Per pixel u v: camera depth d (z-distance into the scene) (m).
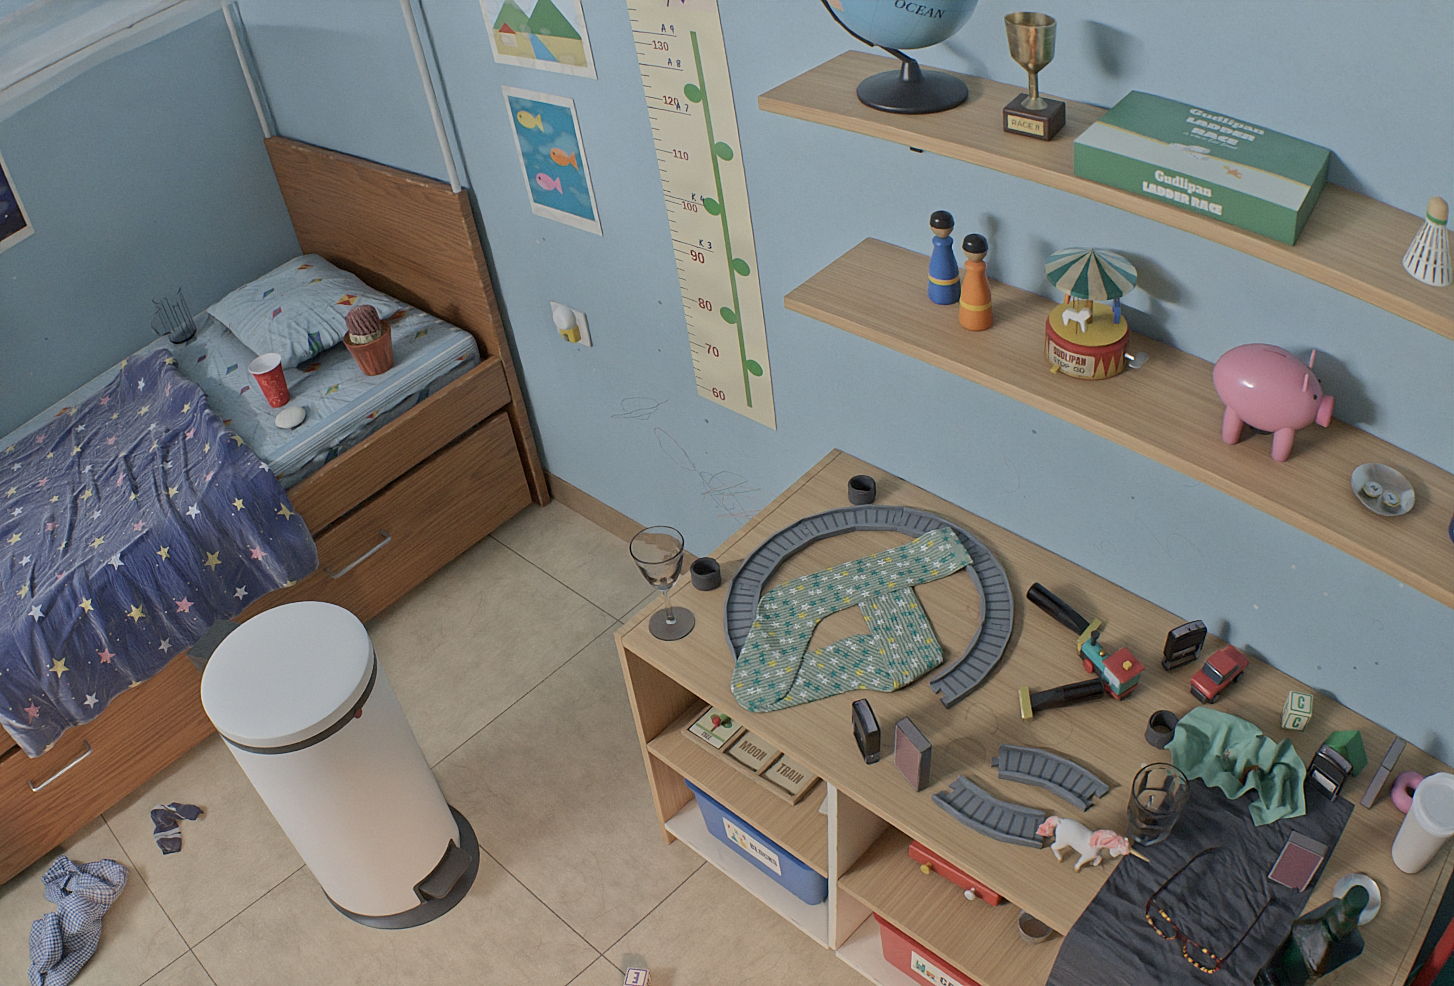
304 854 2.021
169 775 2.520
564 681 2.499
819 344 1.852
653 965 1.923
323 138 2.854
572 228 2.227
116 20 2.622
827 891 1.847
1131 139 1.012
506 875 2.143
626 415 2.475
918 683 1.540
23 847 2.303
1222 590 1.400
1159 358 1.262
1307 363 1.109
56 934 2.091
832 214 1.655
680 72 1.724
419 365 2.597
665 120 1.822
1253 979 1.045
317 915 2.152
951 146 1.158
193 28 2.771
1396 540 0.944
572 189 2.144
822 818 1.713
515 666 2.565
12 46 2.470
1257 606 1.355
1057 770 1.362
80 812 2.376
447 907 2.105
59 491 2.525
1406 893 1.034
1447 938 0.942
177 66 2.791
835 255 1.702
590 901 2.058
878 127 1.227
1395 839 1.097
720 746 1.855
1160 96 1.093
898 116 1.231
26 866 2.325
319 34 2.551
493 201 2.396
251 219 3.133
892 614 1.644
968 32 1.263
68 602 2.197
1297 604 1.289
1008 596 1.610
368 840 1.949
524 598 2.726
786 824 1.721
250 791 2.438
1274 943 1.069
